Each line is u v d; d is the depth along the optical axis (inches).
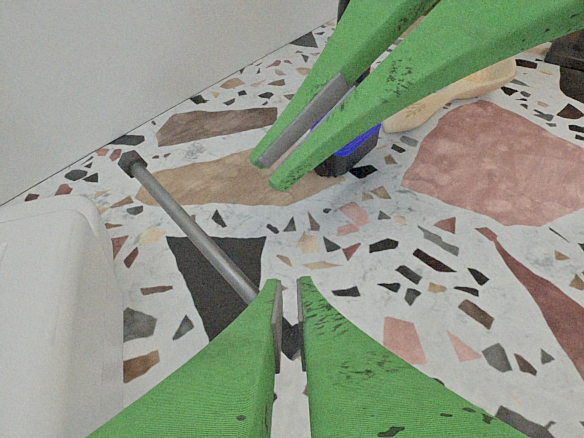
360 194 10.18
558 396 6.44
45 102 9.89
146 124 12.77
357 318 7.58
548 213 9.61
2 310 4.61
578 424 6.11
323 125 4.85
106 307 6.32
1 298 4.75
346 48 4.84
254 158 5.24
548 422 6.15
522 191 10.21
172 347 7.18
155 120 12.94
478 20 4.18
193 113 13.24
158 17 11.59
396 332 7.36
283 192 10.26
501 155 11.36
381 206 9.84
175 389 2.30
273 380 3.13
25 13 8.68
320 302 3.79
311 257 8.69
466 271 8.36
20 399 3.75
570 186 10.34
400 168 10.95
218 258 5.31
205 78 14.25
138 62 11.67
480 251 8.75
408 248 8.84
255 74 15.35
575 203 9.86
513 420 6.19
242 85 14.68
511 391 6.52
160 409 2.09
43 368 4.07
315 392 2.19
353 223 9.43
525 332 7.31
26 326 4.42
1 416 3.62
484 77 14.03
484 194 10.14
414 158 11.28
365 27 4.76
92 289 5.82
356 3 4.85
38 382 3.94
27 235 5.66
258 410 2.14
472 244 8.91
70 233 5.80
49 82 9.77
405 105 4.87
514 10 4.03
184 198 10.14
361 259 8.63
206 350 2.85
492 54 4.39
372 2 4.75
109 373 5.67
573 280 8.14
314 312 3.51
